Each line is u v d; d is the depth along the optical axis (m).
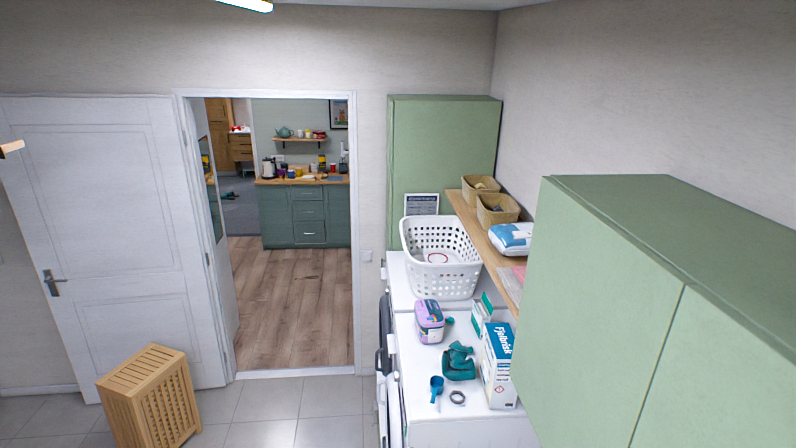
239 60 2.324
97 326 2.776
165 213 2.574
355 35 2.329
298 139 4.896
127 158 2.403
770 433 0.477
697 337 0.575
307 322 3.907
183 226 2.621
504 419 1.460
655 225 0.776
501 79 2.315
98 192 2.446
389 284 2.242
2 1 2.119
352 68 2.396
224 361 3.112
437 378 1.555
